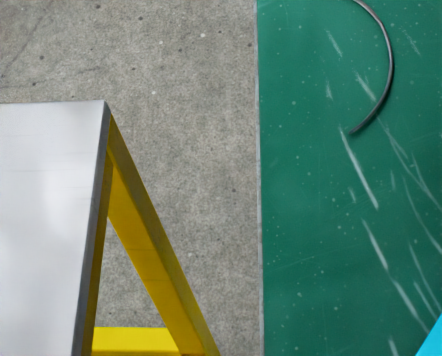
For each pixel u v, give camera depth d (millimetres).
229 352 1241
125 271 1328
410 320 456
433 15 544
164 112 1452
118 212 808
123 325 1288
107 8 1579
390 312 460
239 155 1389
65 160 708
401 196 490
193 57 1495
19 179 707
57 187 698
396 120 513
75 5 1595
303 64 543
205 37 1511
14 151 721
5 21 1605
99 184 703
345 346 456
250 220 1333
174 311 958
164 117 1447
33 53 1559
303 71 540
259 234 496
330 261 479
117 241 1354
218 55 1488
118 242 1353
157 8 1559
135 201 794
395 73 529
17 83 1533
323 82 534
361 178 500
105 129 724
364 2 557
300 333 463
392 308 461
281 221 495
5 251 678
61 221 682
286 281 478
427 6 548
